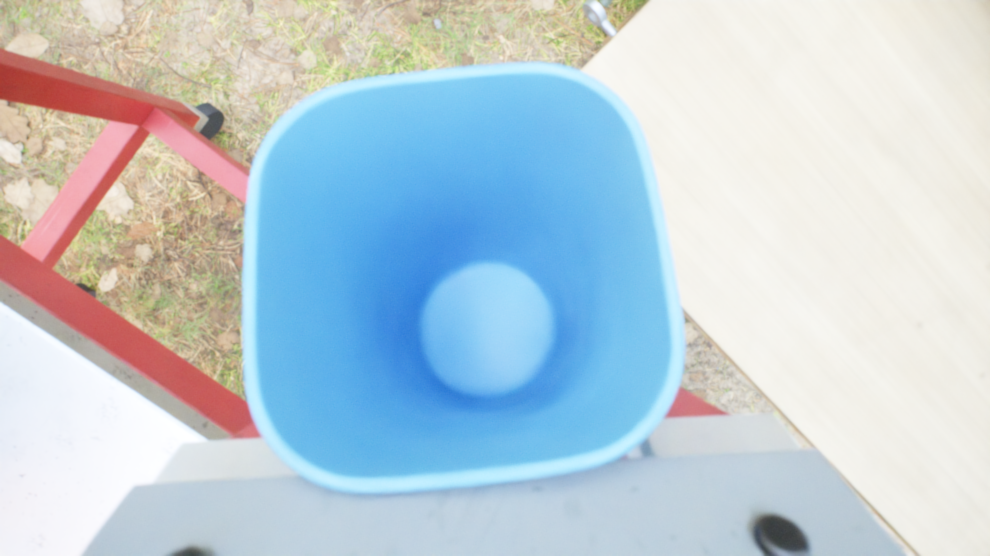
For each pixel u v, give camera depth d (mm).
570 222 121
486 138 101
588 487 71
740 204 236
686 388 1006
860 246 242
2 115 872
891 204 240
